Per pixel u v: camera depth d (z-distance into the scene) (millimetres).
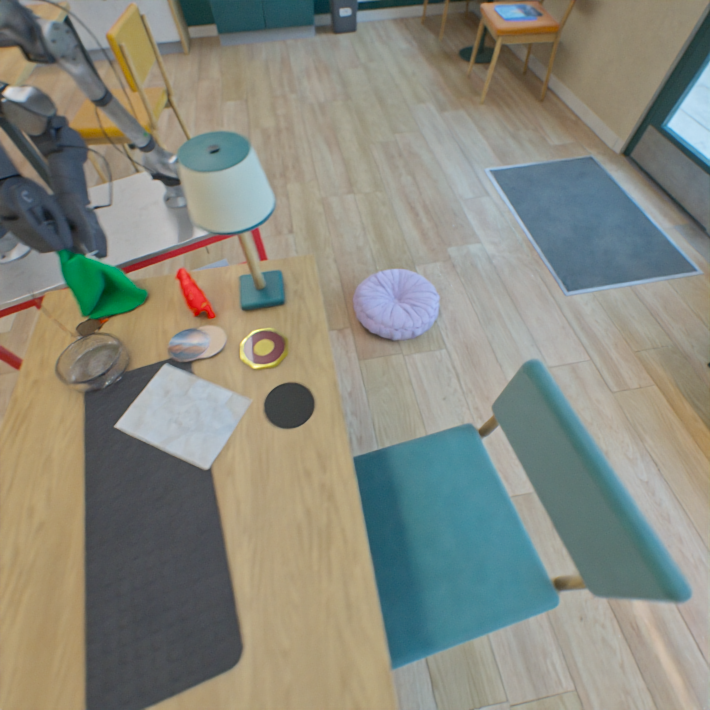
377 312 1609
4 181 638
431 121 2683
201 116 2795
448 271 1904
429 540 833
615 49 2308
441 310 1772
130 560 574
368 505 875
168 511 611
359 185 2302
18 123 723
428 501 876
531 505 1306
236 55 3360
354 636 521
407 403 1522
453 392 1544
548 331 1694
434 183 2296
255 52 3385
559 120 2650
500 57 3215
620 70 2299
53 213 695
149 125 1845
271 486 632
